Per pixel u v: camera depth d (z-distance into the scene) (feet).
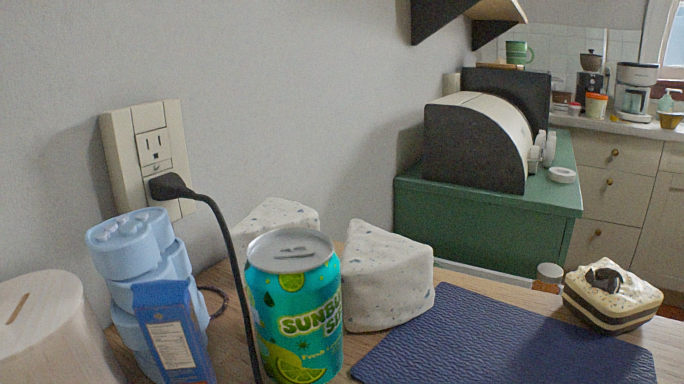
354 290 0.960
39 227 0.807
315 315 0.735
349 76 2.079
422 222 2.848
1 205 0.714
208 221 1.370
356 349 0.960
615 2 5.001
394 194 2.934
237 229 1.208
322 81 1.863
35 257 0.801
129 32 0.956
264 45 1.468
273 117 1.596
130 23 0.950
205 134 1.296
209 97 1.281
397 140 2.818
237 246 1.194
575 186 2.485
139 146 0.937
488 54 5.792
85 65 0.859
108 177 0.989
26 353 0.498
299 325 0.729
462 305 1.088
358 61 2.138
